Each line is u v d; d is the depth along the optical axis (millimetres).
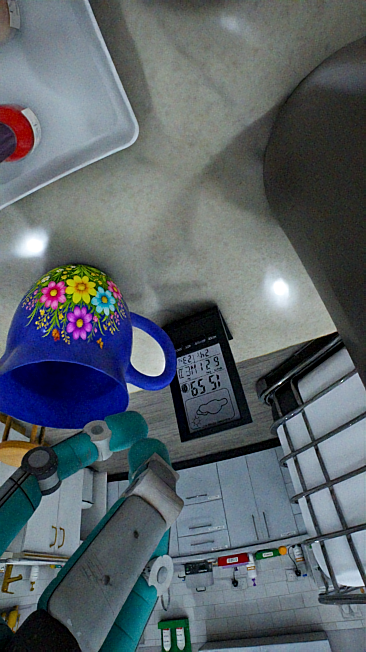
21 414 214
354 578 1080
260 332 358
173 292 301
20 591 1933
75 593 62
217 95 180
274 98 183
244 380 1898
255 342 371
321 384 1535
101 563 70
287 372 1892
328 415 1435
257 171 221
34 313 194
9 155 153
